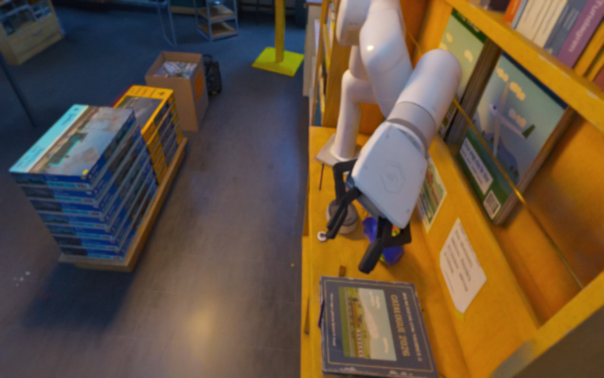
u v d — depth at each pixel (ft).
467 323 2.430
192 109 8.386
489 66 2.306
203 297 5.391
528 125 1.812
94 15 14.822
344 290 2.661
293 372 4.671
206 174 7.593
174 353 4.734
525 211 1.897
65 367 4.497
